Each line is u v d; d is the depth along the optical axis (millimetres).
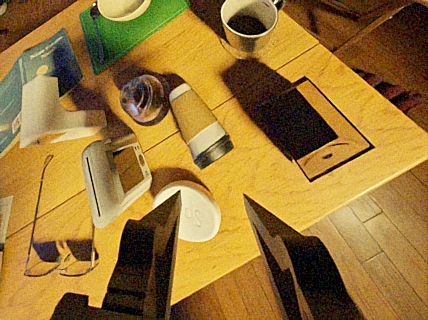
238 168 264
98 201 206
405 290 529
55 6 1882
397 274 545
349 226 615
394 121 232
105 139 258
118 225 282
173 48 393
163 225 112
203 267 231
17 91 462
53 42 528
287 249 86
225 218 245
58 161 365
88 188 217
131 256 93
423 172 613
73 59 470
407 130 225
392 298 531
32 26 1859
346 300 73
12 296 288
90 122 324
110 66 429
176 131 316
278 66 306
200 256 236
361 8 887
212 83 331
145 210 279
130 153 280
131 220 107
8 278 301
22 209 346
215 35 372
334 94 264
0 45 1905
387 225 590
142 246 95
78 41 509
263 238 112
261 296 612
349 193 218
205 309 640
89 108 397
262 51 321
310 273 80
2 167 405
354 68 804
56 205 328
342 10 927
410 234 568
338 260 592
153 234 98
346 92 261
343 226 619
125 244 96
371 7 848
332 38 886
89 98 409
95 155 234
